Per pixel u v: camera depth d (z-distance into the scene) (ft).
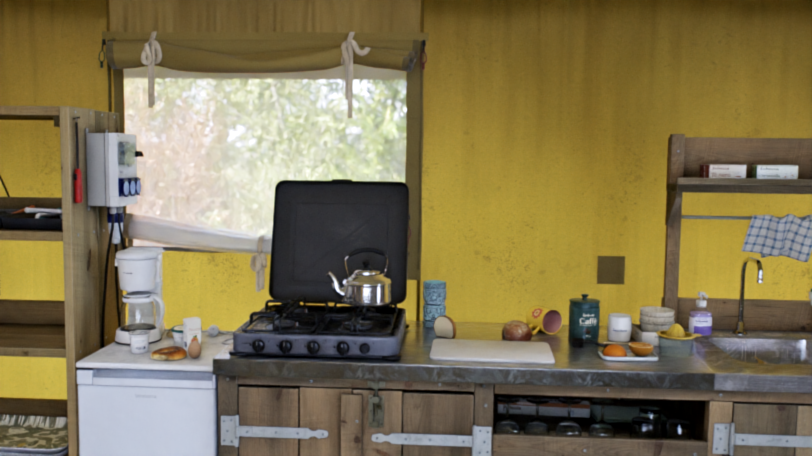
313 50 9.331
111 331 9.365
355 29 9.430
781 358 8.707
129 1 9.565
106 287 8.973
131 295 8.640
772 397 7.354
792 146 8.908
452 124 9.442
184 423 7.841
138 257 8.538
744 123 9.227
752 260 8.536
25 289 9.986
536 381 7.386
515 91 9.357
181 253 9.805
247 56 9.395
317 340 7.560
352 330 7.628
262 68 9.199
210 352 8.321
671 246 8.997
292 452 7.709
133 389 7.846
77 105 9.731
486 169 9.464
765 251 8.743
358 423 7.581
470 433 7.575
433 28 9.353
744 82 9.187
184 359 8.025
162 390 7.827
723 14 9.131
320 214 9.447
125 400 7.862
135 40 9.516
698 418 7.917
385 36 9.357
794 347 8.688
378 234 9.365
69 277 8.387
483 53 9.351
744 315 9.109
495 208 9.496
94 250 8.885
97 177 8.644
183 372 7.898
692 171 9.005
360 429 7.585
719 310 9.123
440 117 9.443
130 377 7.940
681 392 7.407
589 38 9.258
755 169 8.651
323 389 7.634
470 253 9.562
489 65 9.359
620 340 8.432
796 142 8.901
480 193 9.492
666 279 9.035
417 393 7.581
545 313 8.727
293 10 9.443
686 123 9.264
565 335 8.743
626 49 9.239
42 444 9.062
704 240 9.366
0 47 9.732
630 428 8.334
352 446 7.605
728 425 7.392
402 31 9.378
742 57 9.164
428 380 7.454
